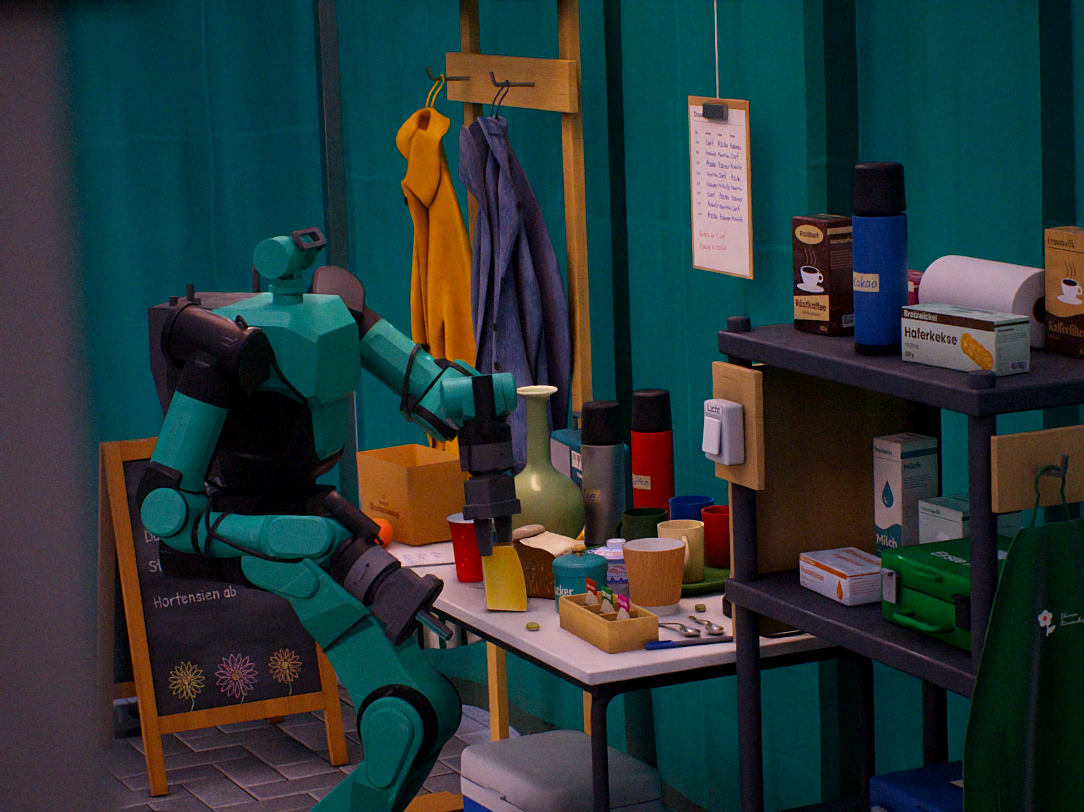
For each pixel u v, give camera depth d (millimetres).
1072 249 3958
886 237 4029
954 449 4809
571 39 5642
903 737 5119
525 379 5753
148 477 4640
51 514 290
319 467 4857
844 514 4510
